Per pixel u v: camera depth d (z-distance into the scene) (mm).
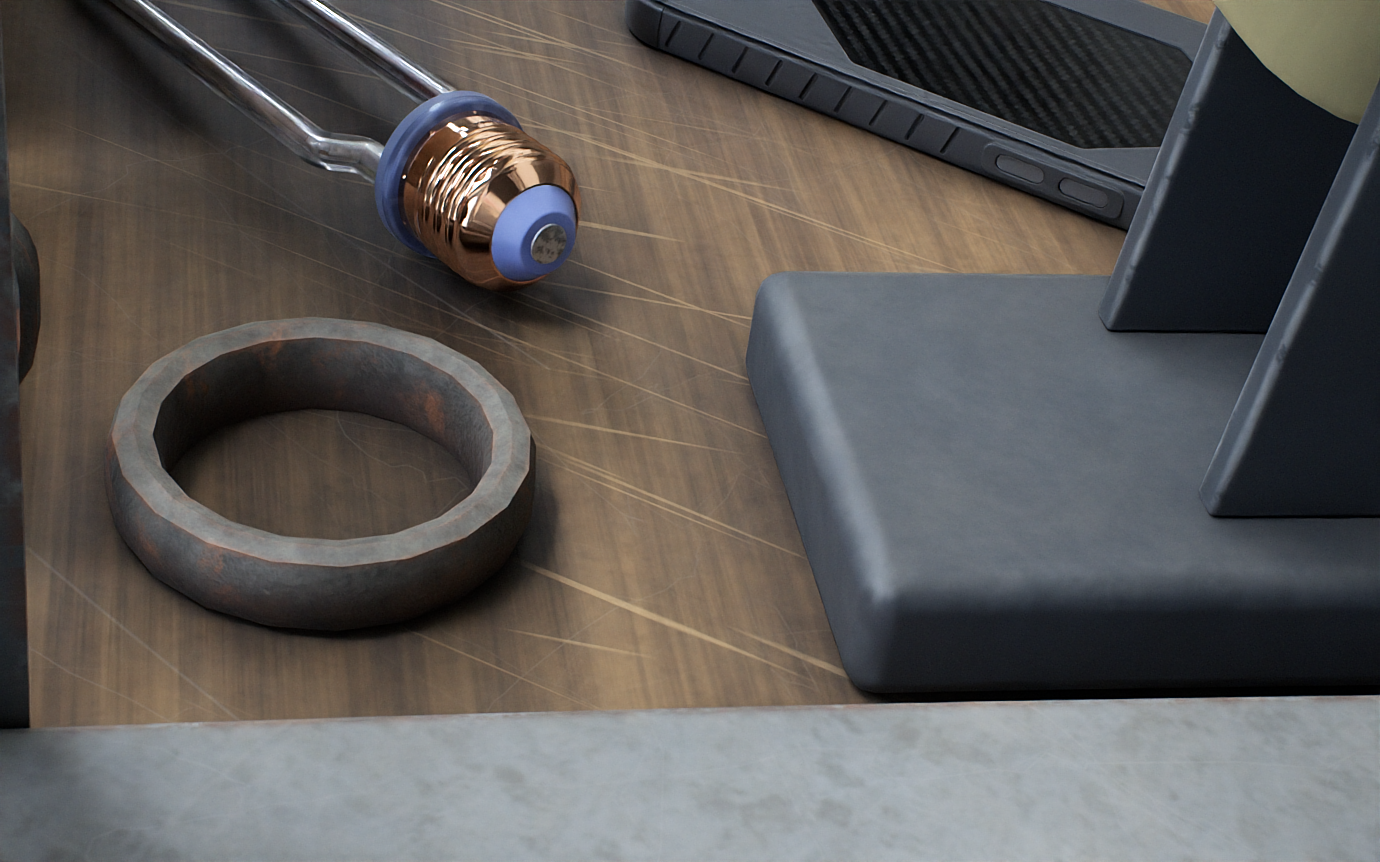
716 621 355
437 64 482
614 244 436
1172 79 495
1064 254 453
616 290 424
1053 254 453
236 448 373
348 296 411
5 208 216
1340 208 325
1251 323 395
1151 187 380
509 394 371
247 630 340
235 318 402
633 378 402
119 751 249
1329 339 337
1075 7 516
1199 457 366
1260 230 384
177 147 443
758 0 500
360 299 411
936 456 357
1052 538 345
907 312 389
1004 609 337
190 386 366
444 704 333
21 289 318
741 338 416
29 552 348
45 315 395
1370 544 353
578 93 480
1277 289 392
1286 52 326
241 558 333
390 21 494
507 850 244
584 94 480
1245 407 345
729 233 444
